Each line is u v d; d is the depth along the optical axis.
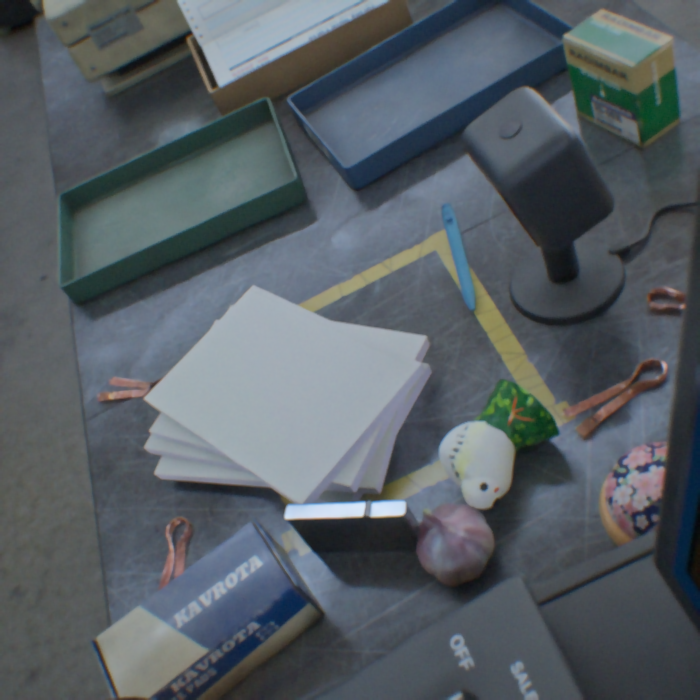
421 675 0.439
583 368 0.715
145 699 0.481
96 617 1.971
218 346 0.804
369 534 0.653
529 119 0.646
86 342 0.962
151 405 0.865
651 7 2.659
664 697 0.440
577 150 0.629
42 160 3.399
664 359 0.694
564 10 1.039
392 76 1.072
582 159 0.636
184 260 0.993
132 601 0.727
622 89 0.814
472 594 0.628
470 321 0.789
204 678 0.623
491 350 0.760
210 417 0.752
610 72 0.814
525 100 0.660
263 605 0.620
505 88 0.951
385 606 0.646
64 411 2.443
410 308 0.824
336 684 0.503
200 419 0.755
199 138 1.104
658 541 0.419
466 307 0.801
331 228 0.938
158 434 0.779
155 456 0.820
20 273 2.956
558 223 0.668
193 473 0.762
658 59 0.791
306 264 0.915
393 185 0.947
